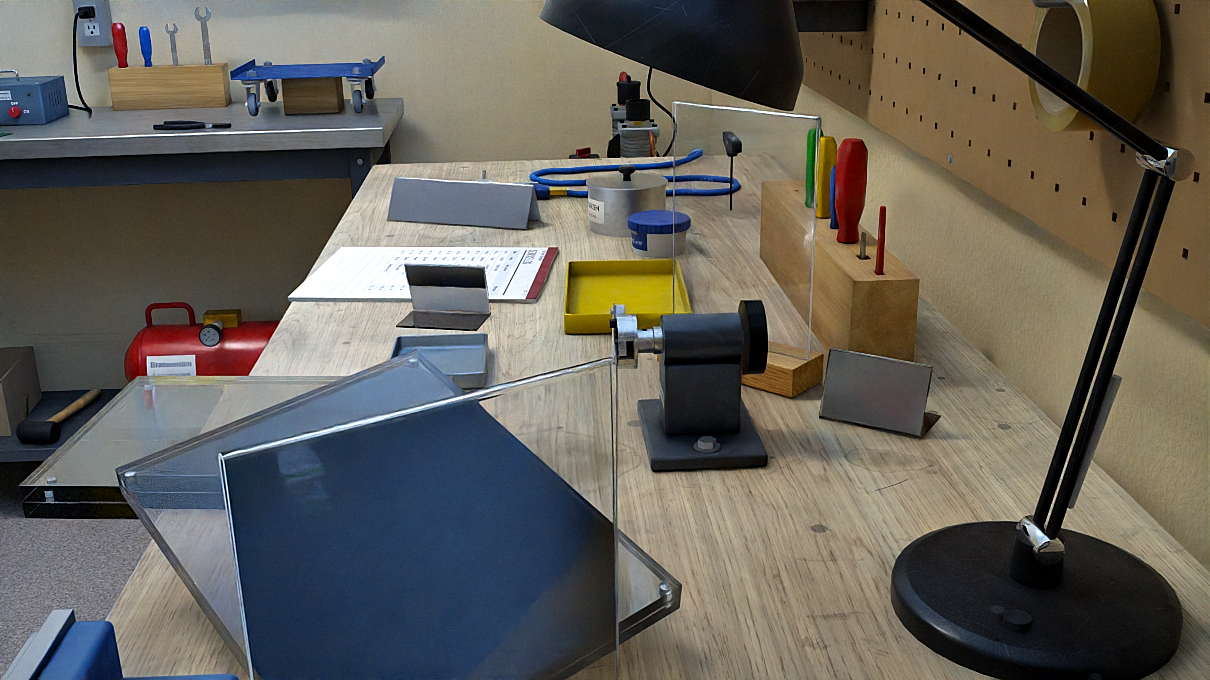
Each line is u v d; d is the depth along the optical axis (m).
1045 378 1.058
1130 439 0.907
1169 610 0.688
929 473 0.905
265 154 2.486
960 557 0.747
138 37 2.795
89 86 2.824
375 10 2.813
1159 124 0.805
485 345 1.142
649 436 0.948
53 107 2.616
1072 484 0.687
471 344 1.178
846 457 0.934
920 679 0.661
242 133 2.426
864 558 0.787
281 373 1.124
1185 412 0.826
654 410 0.997
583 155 2.703
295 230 2.975
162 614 0.733
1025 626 0.668
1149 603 0.694
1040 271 1.061
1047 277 1.046
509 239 1.578
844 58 1.610
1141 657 0.652
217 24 2.798
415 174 1.989
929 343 1.177
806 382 1.060
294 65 2.734
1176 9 0.779
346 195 2.955
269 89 2.730
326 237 2.987
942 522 0.832
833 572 0.771
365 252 1.509
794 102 0.589
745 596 0.746
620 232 1.580
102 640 0.528
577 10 0.555
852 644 0.694
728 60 0.543
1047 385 1.054
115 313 3.014
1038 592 0.703
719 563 0.784
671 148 2.971
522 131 2.932
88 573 2.539
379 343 1.200
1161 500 0.863
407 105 2.892
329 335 1.225
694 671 0.672
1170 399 0.846
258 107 2.560
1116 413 0.928
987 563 0.737
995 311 1.170
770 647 0.693
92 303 3.002
